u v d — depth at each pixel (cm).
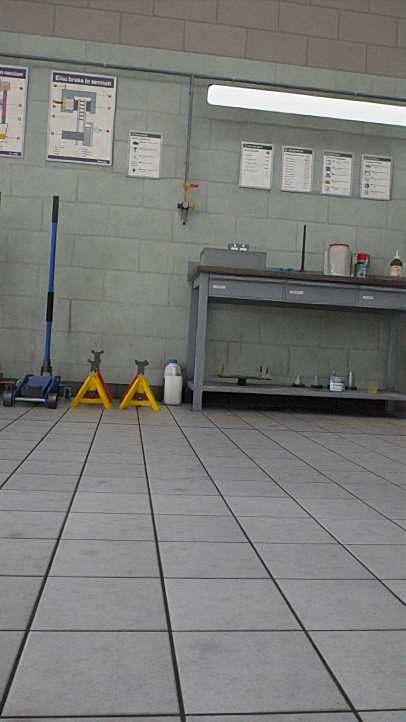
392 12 440.5
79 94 413.6
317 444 266.8
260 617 90.9
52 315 403.3
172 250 424.6
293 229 435.1
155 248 423.1
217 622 88.4
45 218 413.4
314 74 434.3
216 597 97.3
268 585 103.5
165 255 424.1
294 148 432.7
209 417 345.5
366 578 109.4
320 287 379.9
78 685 70.0
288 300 377.6
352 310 420.0
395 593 103.2
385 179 442.1
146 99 419.9
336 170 437.4
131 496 158.3
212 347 429.7
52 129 412.0
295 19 431.7
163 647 80.1
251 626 87.8
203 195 426.4
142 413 345.7
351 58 437.5
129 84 418.2
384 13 439.8
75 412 332.6
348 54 437.1
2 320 411.6
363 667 77.8
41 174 412.4
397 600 100.1
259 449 244.8
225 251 375.6
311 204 436.2
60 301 415.9
